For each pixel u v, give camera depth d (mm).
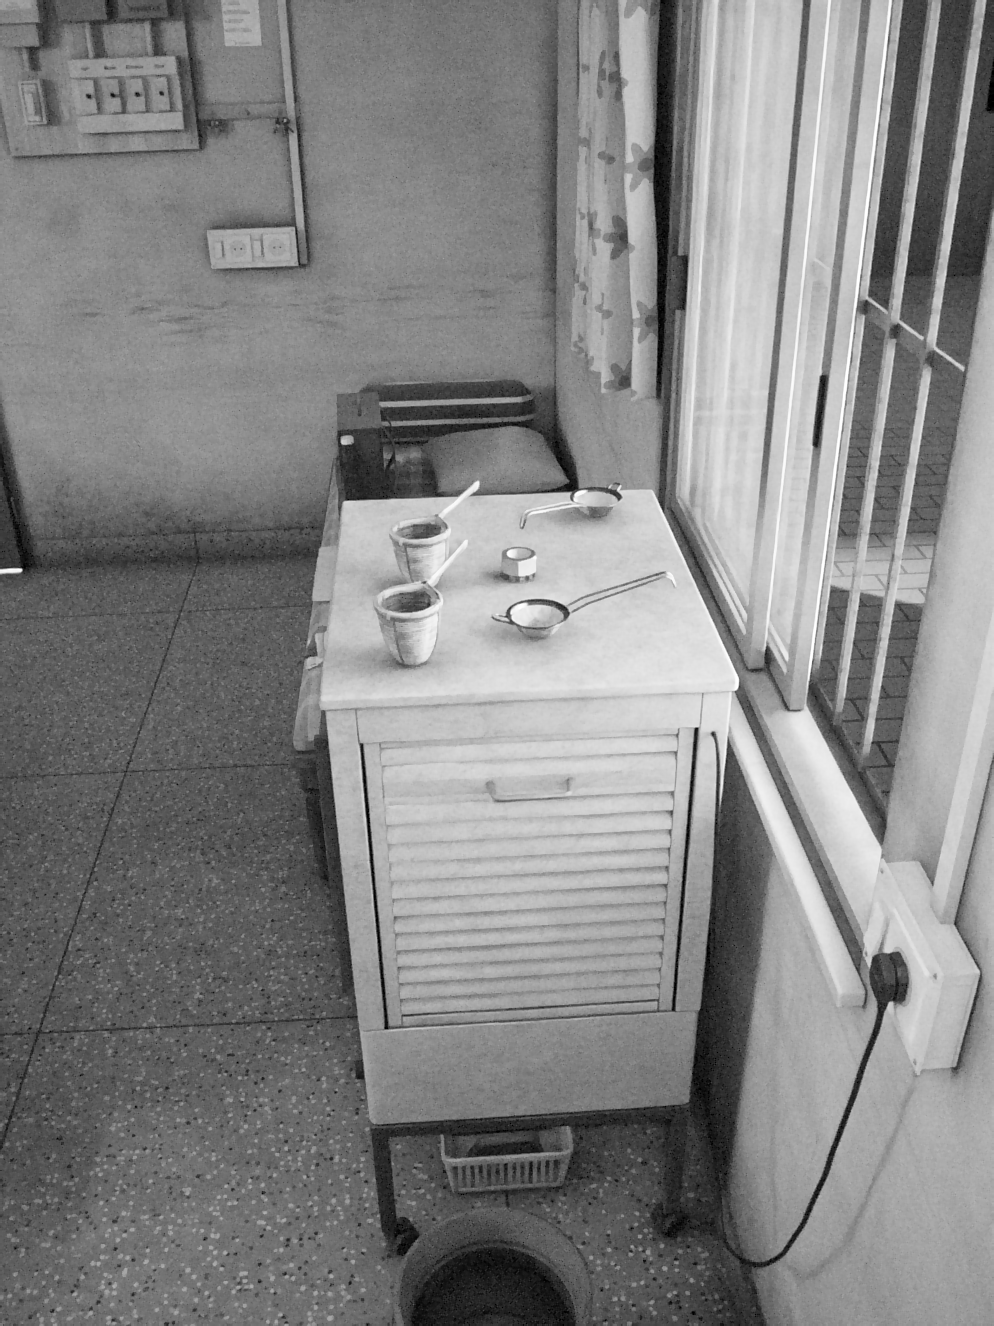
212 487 4152
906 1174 1151
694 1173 2094
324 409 4044
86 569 4220
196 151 3612
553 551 1742
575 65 3154
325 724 1591
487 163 3690
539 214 3775
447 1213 2033
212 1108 2227
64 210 3669
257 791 3082
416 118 3611
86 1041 2368
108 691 3512
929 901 1043
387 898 1579
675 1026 1728
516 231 3797
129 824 2969
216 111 3557
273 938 2618
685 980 1684
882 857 1183
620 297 2152
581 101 2215
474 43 3517
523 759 1494
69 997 2470
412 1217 2027
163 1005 2451
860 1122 1281
